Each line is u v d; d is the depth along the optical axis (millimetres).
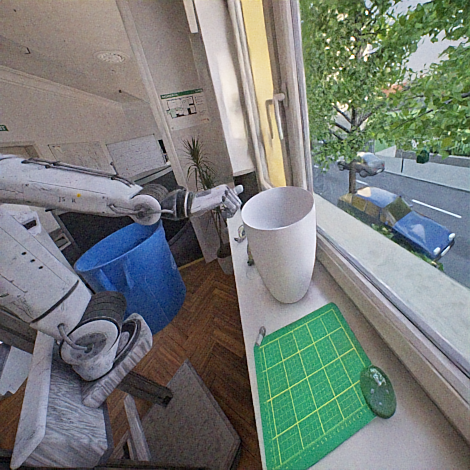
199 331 1304
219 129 1704
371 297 388
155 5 1269
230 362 1084
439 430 271
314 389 348
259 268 482
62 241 2026
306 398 338
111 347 427
